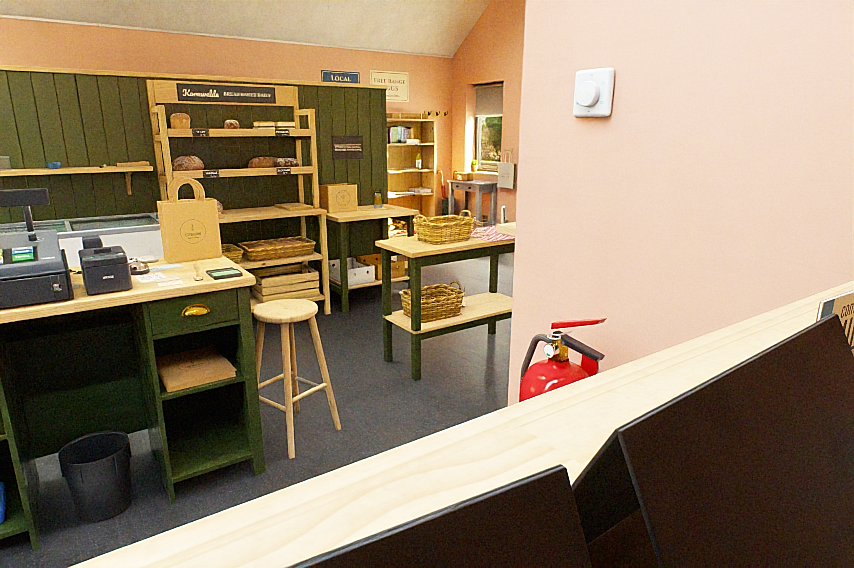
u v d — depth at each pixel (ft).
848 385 0.452
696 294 3.039
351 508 0.613
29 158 11.710
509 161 24.272
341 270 14.661
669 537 0.289
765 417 0.370
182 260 7.903
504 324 14.063
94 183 12.474
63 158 12.045
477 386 10.646
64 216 12.292
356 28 22.865
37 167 11.822
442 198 27.998
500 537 0.236
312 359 11.909
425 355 12.119
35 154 11.752
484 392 10.401
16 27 17.444
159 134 12.859
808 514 0.369
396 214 15.066
